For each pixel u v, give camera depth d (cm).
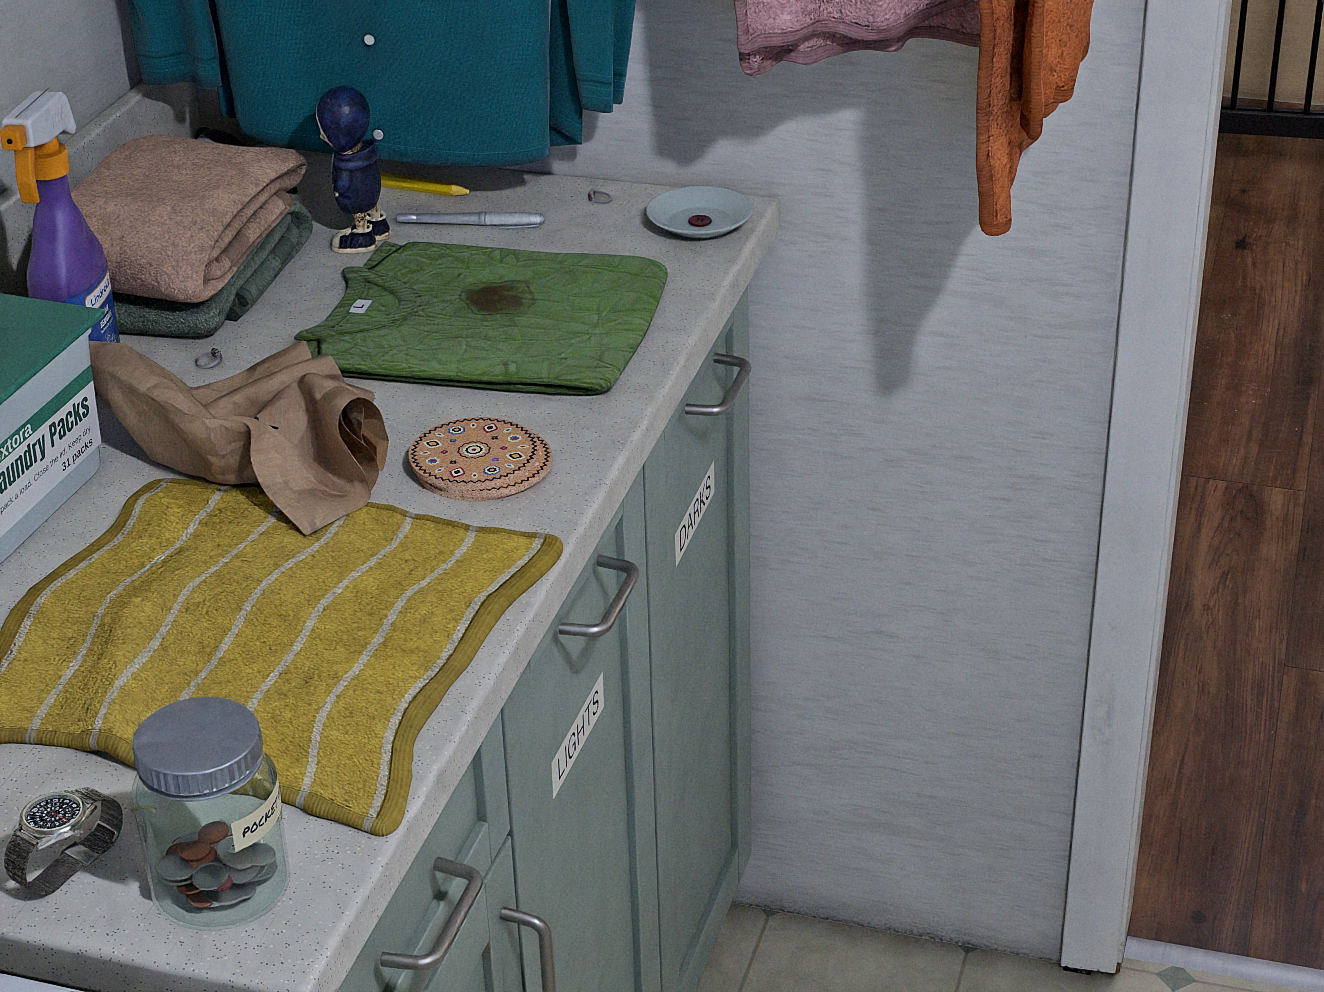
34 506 171.1
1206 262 402.0
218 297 196.3
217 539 169.5
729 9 210.2
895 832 255.3
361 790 145.0
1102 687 235.2
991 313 218.5
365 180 207.6
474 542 168.5
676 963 231.0
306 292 204.3
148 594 163.0
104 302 188.0
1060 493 226.6
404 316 198.1
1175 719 294.5
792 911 266.1
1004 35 170.1
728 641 237.5
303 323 199.4
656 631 205.7
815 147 214.9
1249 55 457.7
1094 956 254.4
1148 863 271.7
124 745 148.4
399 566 165.8
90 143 212.8
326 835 142.5
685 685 222.2
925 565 235.7
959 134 210.0
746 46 185.2
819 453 232.4
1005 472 227.2
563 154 223.2
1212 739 290.9
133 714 151.2
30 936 135.7
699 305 200.1
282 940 134.7
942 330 221.0
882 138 212.5
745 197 213.8
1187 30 197.2
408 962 148.8
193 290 192.3
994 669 239.9
